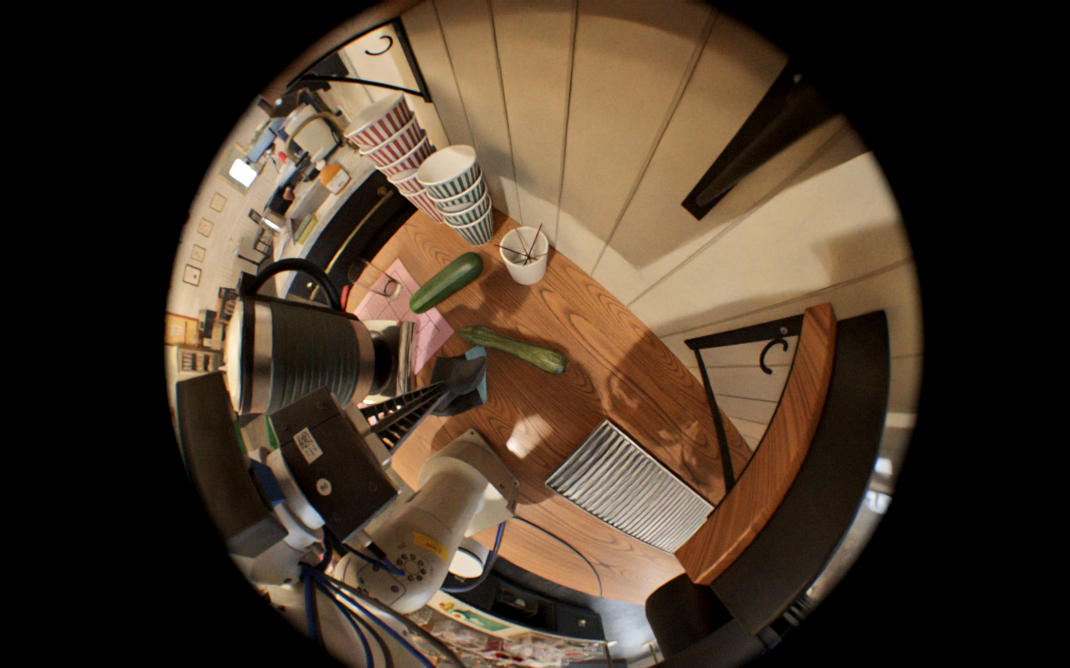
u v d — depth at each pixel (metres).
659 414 0.332
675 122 0.070
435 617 0.559
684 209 0.127
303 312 0.144
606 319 0.348
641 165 0.121
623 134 0.104
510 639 0.539
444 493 0.196
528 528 0.311
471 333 0.308
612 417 0.332
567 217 0.256
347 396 0.208
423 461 0.323
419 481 0.249
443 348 0.344
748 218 0.087
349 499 0.075
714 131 0.057
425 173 0.199
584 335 0.346
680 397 0.335
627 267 0.257
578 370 0.340
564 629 0.628
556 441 0.329
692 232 0.140
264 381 0.080
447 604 0.571
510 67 0.077
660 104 0.064
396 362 0.313
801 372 0.069
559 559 0.301
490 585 0.862
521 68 0.076
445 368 0.321
